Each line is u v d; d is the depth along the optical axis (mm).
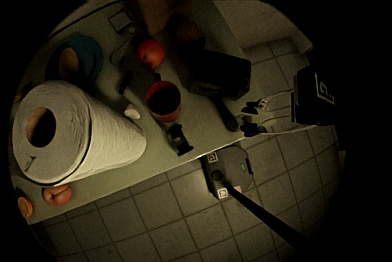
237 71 355
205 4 435
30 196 421
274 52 1196
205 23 433
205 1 435
